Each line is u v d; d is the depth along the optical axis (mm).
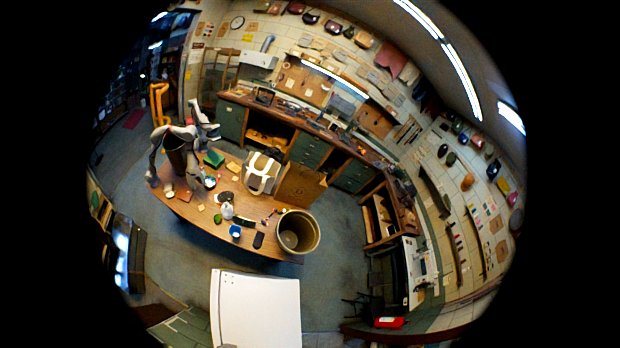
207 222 588
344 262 1589
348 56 1308
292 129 2371
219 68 1447
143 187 745
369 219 2344
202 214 597
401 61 1056
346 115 2046
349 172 2205
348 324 900
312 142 1887
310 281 1239
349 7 537
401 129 1941
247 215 752
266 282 476
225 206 668
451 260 690
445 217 1086
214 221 592
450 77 555
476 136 626
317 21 880
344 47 1205
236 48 1210
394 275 1343
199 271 761
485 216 410
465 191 850
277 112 1612
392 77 1299
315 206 2042
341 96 1820
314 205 2047
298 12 741
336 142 1810
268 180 836
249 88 1690
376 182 2985
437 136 1532
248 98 1579
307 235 740
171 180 570
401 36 629
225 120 1704
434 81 998
